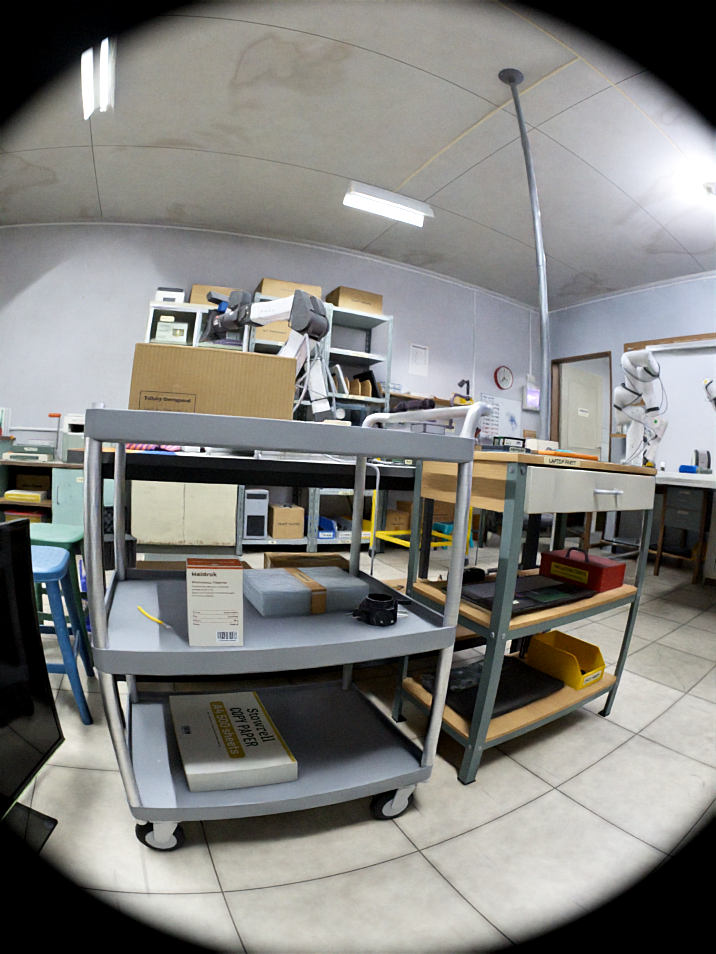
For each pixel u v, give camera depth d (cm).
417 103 178.3
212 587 63.1
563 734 106.4
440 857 62.6
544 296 144.7
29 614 72.7
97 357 308.1
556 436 488.6
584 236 296.1
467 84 155.6
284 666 61.8
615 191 220.2
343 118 197.2
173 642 62.4
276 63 146.6
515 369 479.9
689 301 306.2
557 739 104.3
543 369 146.0
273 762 70.2
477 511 466.4
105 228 296.9
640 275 335.9
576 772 86.5
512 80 139.9
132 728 78.3
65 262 285.7
